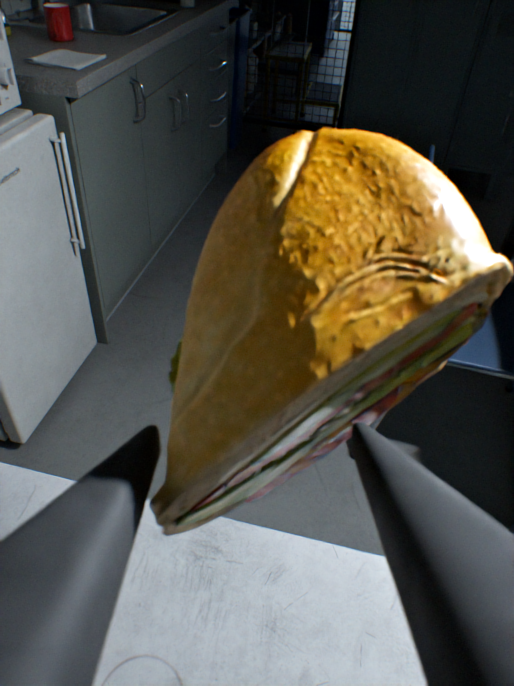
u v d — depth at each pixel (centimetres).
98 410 171.6
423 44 265.9
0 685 7.5
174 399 14.7
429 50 267.0
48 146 137.6
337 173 14.3
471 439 171.2
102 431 165.2
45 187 139.8
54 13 158.5
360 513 148.7
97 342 196.2
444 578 9.7
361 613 45.6
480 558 10.0
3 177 122.7
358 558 49.4
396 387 17.8
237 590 46.5
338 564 48.8
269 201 14.1
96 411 171.2
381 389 16.9
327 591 46.9
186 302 217.6
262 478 16.9
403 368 16.7
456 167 300.5
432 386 188.7
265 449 14.9
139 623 44.0
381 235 13.7
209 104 256.9
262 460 15.3
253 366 13.3
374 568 48.7
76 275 165.1
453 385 189.7
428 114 286.2
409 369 16.9
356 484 155.9
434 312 13.9
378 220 13.8
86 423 167.3
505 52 260.0
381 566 48.9
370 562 49.1
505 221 288.9
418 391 186.4
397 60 273.2
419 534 11.0
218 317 14.0
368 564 49.0
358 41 271.7
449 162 299.7
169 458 14.5
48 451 158.4
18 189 129.0
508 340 139.6
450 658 8.5
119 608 44.8
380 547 141.3
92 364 187.3
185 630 43.8
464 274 13.6
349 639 44.0
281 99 394.8
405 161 14.4
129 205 190.3
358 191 14.1
